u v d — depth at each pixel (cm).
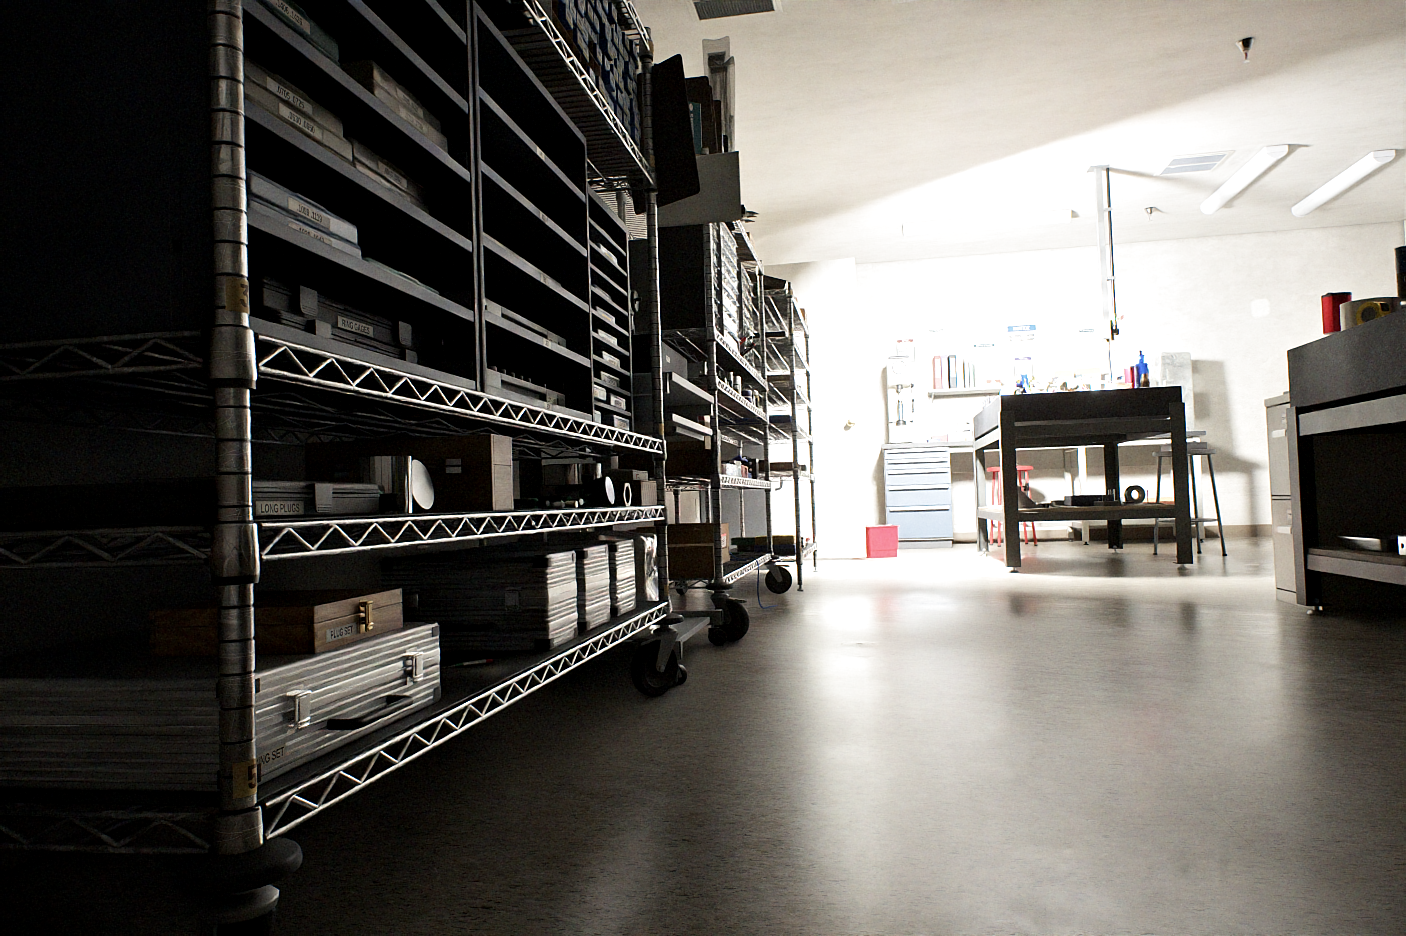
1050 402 524.7
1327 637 272.1
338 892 111.8
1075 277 841.5
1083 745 165.1
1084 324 839.0
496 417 125.0
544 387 173.2
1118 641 276.6
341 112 105.4
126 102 80.9
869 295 873.1
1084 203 715.1
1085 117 550.5
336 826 135.5
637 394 234.3
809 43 449.7
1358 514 325.9
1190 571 497.7
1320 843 117.2
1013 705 197.8
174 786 78.8
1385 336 264.9
